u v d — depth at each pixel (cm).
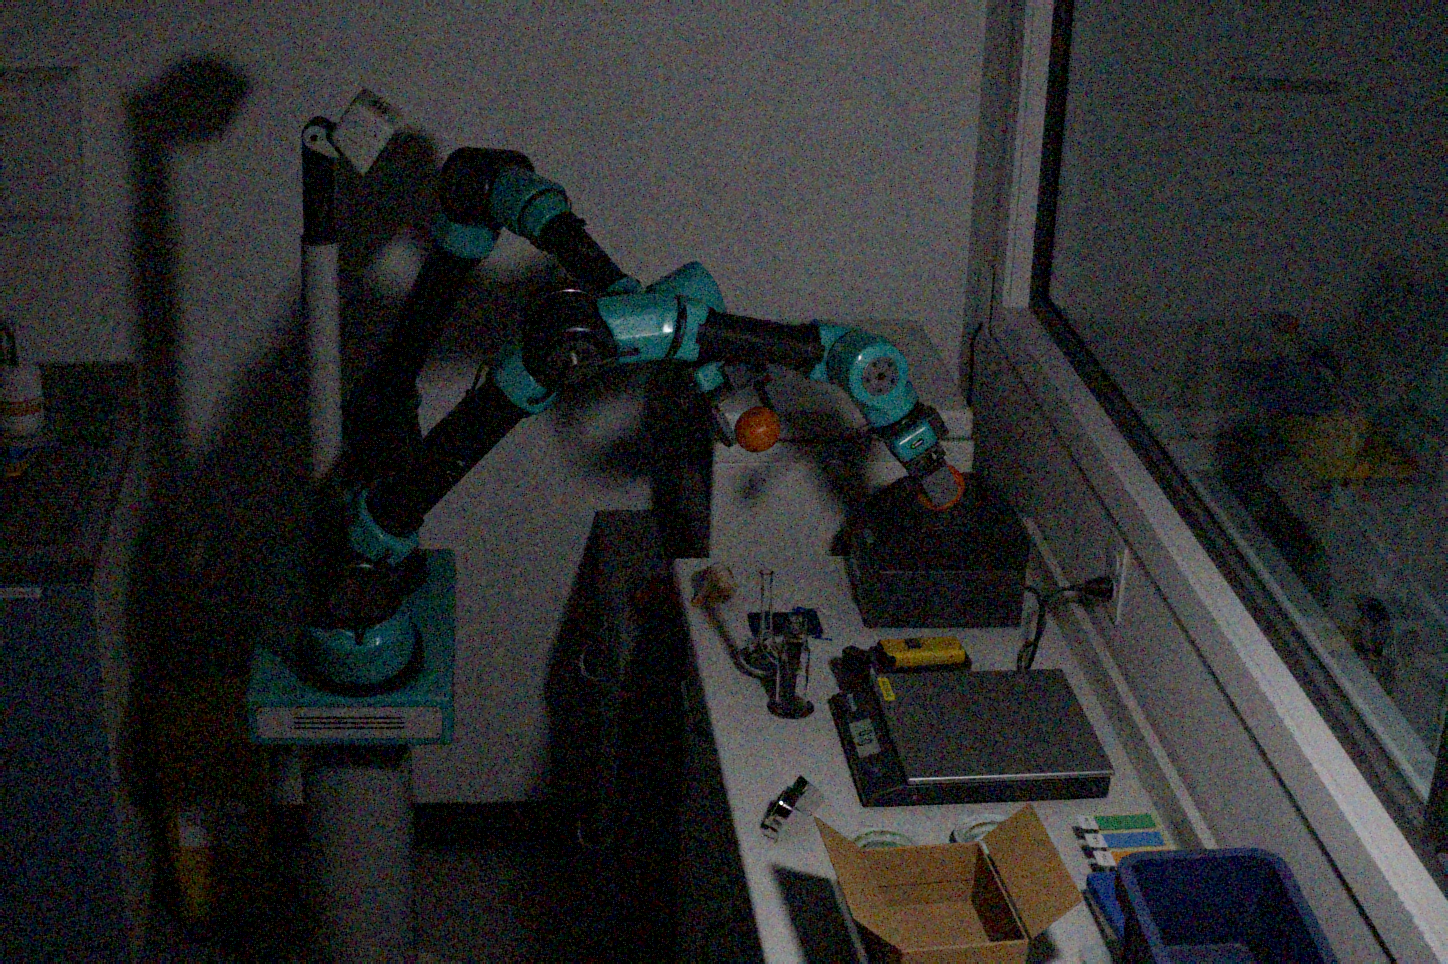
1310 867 228.4
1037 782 272.3
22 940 349.6
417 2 355.5
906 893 250.8
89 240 364.9
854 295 383.6
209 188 363.8
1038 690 290.9
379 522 289.8
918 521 312.2
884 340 279.7
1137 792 276.6
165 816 378.2
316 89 359.3
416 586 334.1
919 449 282.5
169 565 389.7
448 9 356.5
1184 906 221.0
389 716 304.8
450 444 283.9
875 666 303.5
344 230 369.3
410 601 330.5
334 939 338.3
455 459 284.5
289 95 359.2
